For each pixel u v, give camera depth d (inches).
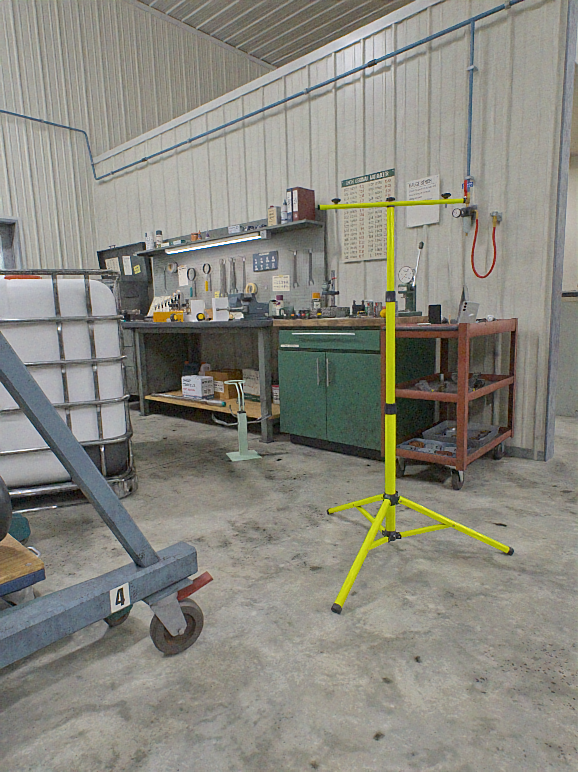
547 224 114.63
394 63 134.68
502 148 119.15
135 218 229.36
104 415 102.33
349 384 125.12
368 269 149.02
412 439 116.71
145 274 226.68
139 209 225.29
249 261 179.66
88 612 47.77
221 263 187.41
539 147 114.45
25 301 94.93
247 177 177.91
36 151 231.34
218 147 186.00
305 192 152.87
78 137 244.54
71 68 239.83
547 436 120.48
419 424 133.29
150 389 195.44
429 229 134.57
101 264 249.90
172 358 201.65
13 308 94.33
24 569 62.57
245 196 178.82
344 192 150.23
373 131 142.01
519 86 115.65
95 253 255.03
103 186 243.30
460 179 127.23
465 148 125.06
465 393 97.33
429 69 128.66
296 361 136.25
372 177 143.21
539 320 118.62
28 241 231.75
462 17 122.19
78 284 98.91
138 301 221.33
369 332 119.13
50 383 98.09
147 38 266.65
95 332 99.65
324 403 131.45
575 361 165.88
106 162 239.76
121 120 259.65
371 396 121.11
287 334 137.21
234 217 184.86
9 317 94.32
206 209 195.00
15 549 67.94
